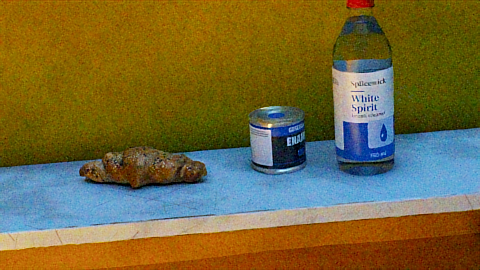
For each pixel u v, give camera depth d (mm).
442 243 1784
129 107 1686
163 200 1542
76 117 1686
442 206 1503
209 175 1616
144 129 1698
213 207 1509
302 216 1495
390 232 1773
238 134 1709
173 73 1675
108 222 1485
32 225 1491
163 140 1705
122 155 1597
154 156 1580
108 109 1685
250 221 1492
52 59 1657
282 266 1779
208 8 1649
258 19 1659
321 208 1493
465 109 1720
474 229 1780
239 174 1612
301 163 1613
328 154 1663
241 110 1699
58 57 1657
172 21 1652
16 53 1651
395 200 1497
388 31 1677
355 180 1565
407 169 1590
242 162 1655
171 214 1496
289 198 1521
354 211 1497
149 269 1766
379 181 1556
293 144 1596
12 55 1652
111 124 1692
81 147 1700
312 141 1720
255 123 1593
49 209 1537
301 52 1678
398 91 1705
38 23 1640
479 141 1674
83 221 1493
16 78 1662
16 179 1648
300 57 1680
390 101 1557
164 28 1654
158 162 1577
